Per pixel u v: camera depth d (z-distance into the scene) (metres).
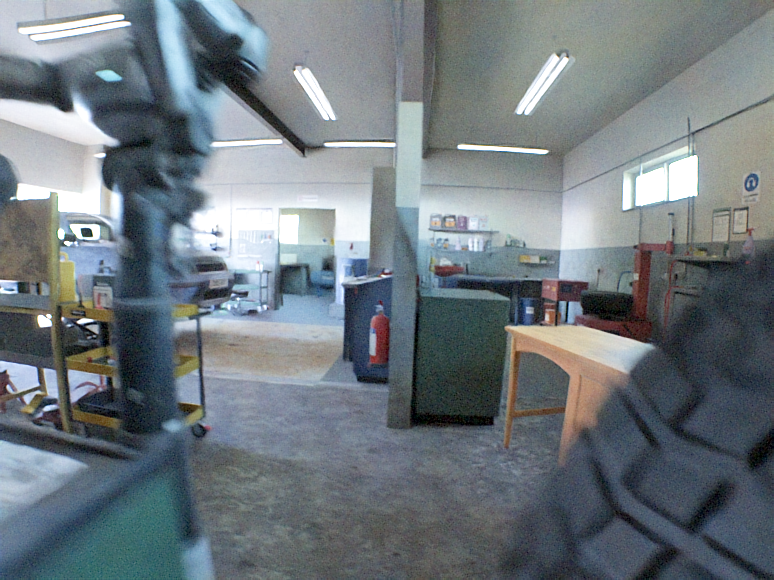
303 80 3.990
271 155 7.826
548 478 0.222
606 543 0.145
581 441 0.209
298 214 11.473
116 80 0.480
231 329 5.905
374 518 1.658
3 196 0.436
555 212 7.439
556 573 0.166
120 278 0.591
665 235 3.962
